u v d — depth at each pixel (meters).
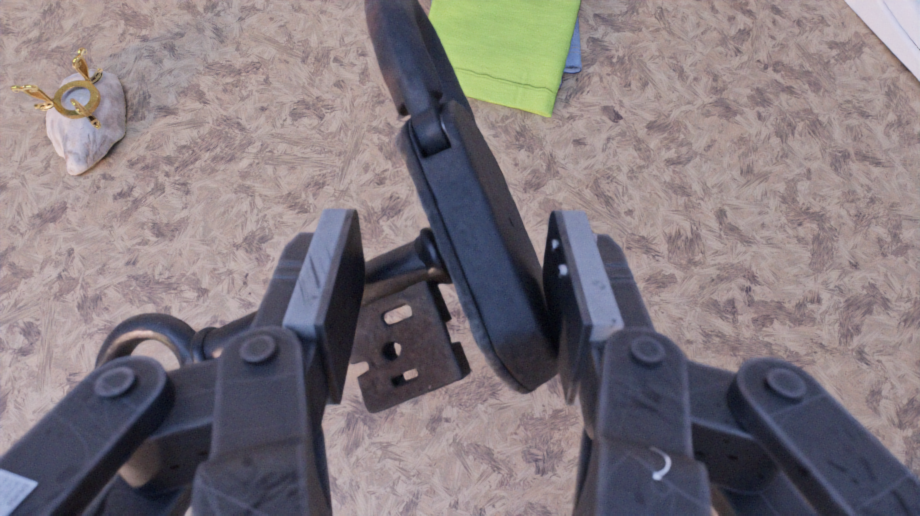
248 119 0.423
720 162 0.425
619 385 0.076
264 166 0.410
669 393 0.075
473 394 0.358
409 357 0.126
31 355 0.357
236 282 0.378
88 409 0.071
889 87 0.455
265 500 0.057
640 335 0.083
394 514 0.332
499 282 0.101
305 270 0.096
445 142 0.106
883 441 0.357
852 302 0.389
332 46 0.449
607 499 0.057
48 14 0.450
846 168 0.427
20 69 0.431
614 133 0.430
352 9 0.463
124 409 0.071
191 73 0.436
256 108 0.427
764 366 0.079
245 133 0.419
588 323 0.087
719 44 0.464
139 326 0.146
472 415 0.353
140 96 0.427
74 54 0.438
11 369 0.353
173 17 0.454
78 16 0.451
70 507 0.063
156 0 0.459
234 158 0.411
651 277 0.390
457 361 0.123
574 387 0.097
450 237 0.103
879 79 0.457
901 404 0.365
